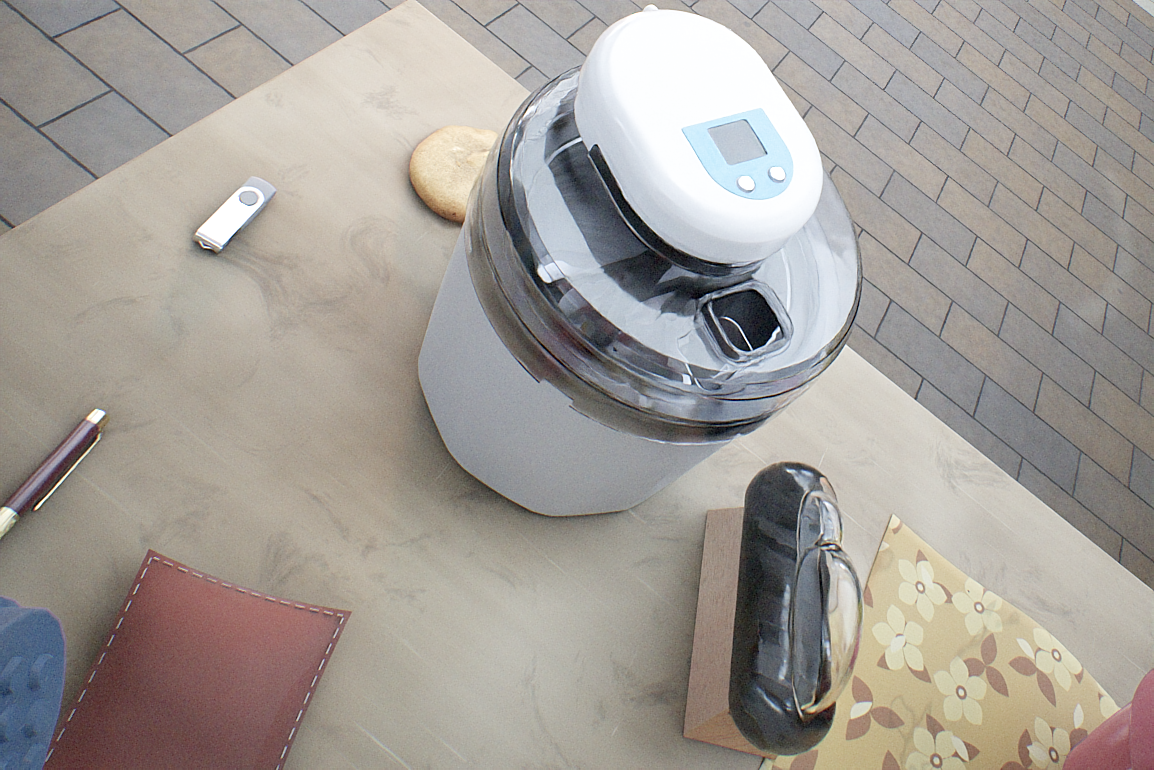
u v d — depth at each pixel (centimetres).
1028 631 71.1
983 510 76.5
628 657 56.7
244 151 65.2
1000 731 65.1
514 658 53.8
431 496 57.1
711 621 58.8
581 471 53.5
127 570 47.9
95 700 42.4
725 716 54.5
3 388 50.2
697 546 63.1
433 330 57.6
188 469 51.9
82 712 42.2
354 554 53.2
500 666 53.2
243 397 55.5
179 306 56.9
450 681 51.6
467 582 55.1
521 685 53.1
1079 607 75.0
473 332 51.8
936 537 72.7
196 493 51.4
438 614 53.3
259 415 55.3
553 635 55.5
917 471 75.7
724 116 51.4
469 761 49.8
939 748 62.3
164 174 61.5
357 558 53.1
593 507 58.9
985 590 71.6
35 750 9.1
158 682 42.7
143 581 46.4
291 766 46.2
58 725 43.2
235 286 59.3
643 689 56.0
